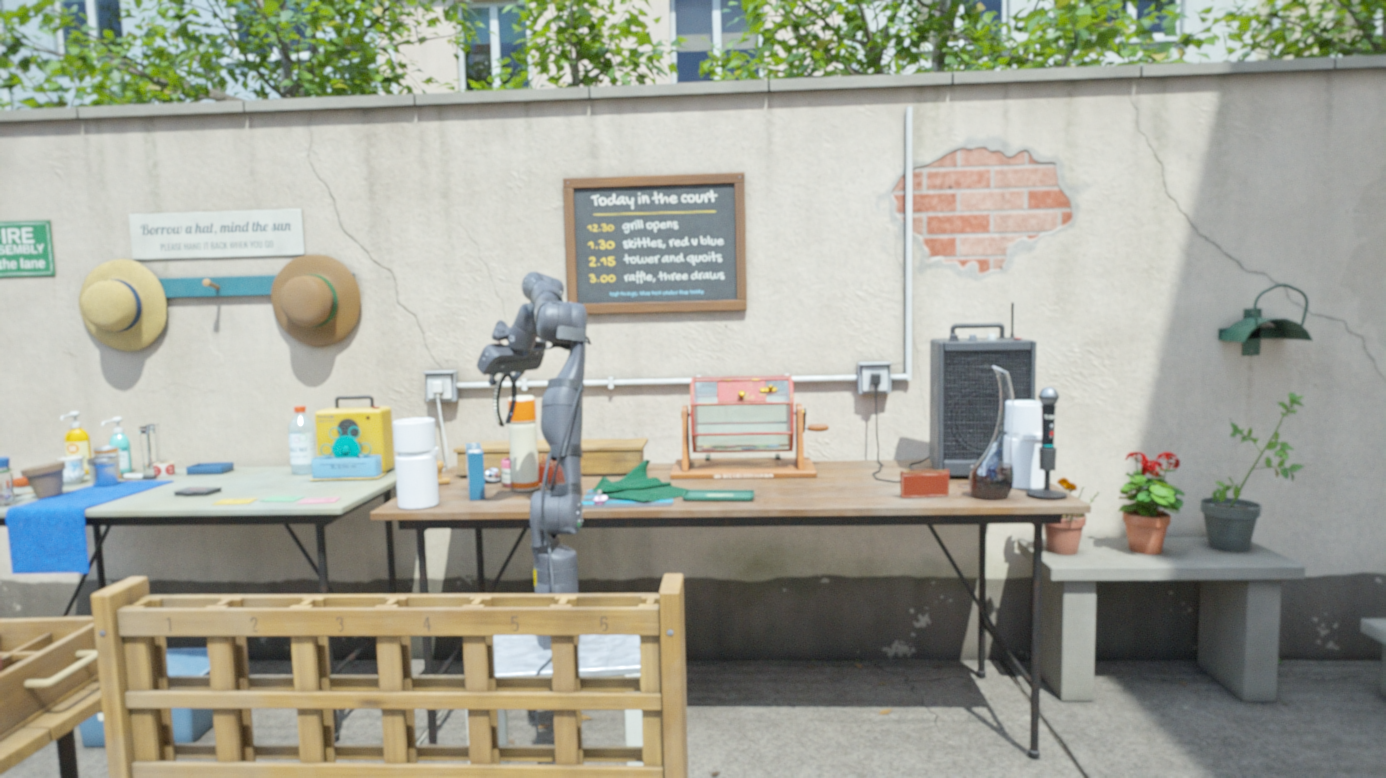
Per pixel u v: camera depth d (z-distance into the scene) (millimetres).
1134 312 2945
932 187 2942
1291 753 2414
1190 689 2822
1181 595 3036
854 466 2871
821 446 3056
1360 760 2370
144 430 3048
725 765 2425
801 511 2305
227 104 3023
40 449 3229
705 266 3002
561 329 1877
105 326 3032
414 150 3032
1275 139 2861
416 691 1024
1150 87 2867
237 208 3090
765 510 2311
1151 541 2770
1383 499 2961
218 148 3072
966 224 2948
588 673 1725
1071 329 2963
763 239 2993
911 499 2375
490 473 2723
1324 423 2947
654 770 970
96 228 3128
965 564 3069
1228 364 2945
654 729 972
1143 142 2887
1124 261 2930
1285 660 3033
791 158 2959
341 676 1030
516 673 1714
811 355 3025
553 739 2595
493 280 3063
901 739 2543
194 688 1040
